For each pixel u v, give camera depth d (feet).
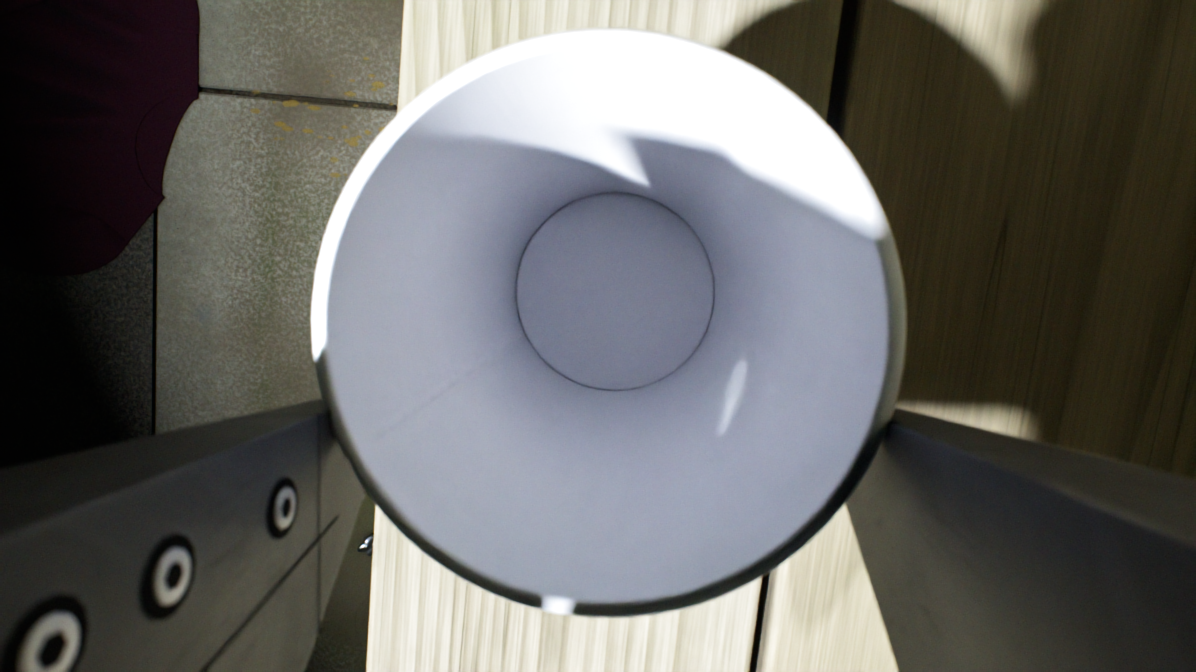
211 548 0.237
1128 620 0.176
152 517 0.206
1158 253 0.650
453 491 0.392
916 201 0.655
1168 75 0.629
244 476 0.258
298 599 0.305
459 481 0.404
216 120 3.498
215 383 3.685
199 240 3.586
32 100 3.519
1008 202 0.651
